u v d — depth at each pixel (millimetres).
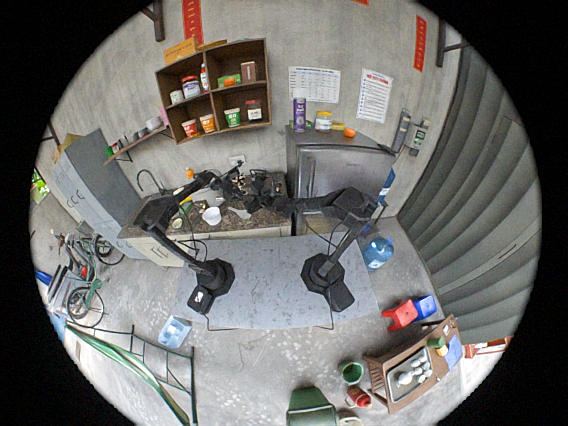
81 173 324
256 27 305
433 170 1011
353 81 607
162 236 289
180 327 866
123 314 812
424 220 1265
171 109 496
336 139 571
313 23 291
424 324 754
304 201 402
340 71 558
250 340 937
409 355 436
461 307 551
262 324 460
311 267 598
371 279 1273
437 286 967
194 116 701
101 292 875
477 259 503
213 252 694
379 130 891
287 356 837
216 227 772
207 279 512
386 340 805
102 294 862
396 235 1631
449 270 838
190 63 350
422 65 338
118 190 776
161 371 519
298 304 516
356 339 881
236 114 629
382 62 444
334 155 503
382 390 447
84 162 332
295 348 888
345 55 460
